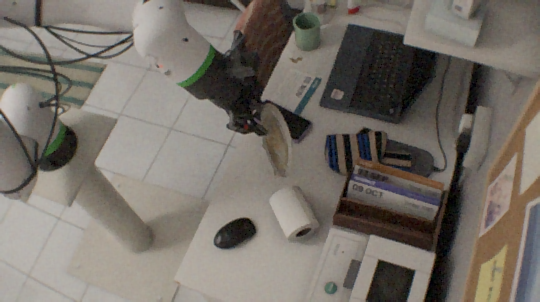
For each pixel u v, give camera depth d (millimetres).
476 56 648
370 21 1440
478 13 639
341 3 1493
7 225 2061
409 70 1298
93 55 902
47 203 2099
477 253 699
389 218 1080
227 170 1224
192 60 859
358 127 1248
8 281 1915
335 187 1168
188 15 2624
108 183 1550
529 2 690
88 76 2465
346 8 1479
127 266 1894
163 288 1833
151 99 2340
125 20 904
